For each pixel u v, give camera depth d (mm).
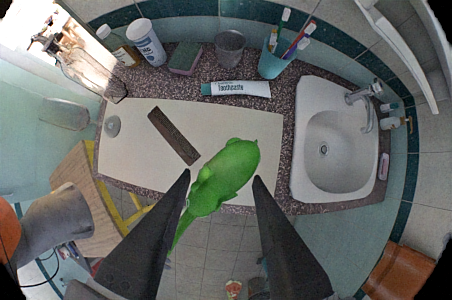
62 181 329
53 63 672
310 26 162
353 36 172
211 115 333
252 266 1043
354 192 306
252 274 1034
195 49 314
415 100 162
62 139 702
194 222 1084
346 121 373
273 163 325
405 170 221
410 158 201
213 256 1057
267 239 69
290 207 318
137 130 332
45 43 63
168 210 77
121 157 327
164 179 323
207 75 342
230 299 866
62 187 280
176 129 331
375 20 57
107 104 338
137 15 225
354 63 254
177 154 327
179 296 1002
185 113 334
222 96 338
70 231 216
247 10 219
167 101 336
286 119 333
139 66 347
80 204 294
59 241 160
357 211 459
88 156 353
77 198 296
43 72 385
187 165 326
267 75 320
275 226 71
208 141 329
